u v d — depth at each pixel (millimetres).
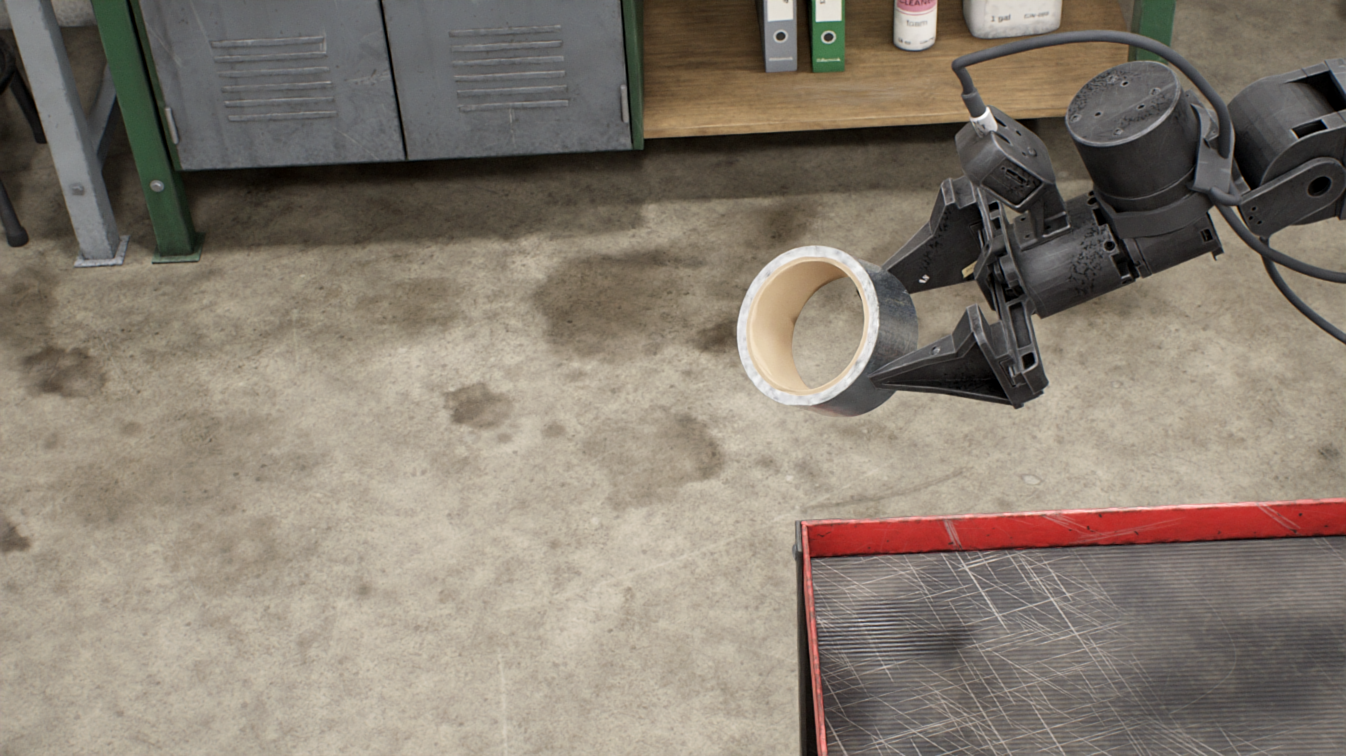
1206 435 2840
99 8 2977
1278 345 2974
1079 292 1164
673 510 2781
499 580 2699
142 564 2756
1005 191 1126
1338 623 1425
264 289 3196
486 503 2810
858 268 1187
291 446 2918
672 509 2783
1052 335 3017
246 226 3324
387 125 3088
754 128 3192
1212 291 3074
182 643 2645
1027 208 1133
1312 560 1471
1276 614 1434
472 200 3347
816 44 3251
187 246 3251
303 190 3392
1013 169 1117
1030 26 3321
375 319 3126
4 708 2579
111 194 3409
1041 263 1158
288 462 2893
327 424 2950
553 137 3105
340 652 2619
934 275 1244
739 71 3300
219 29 2980
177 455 2916
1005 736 1365
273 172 3435
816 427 2892
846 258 1192
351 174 3420
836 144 3415
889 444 2858
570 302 3134
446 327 3103
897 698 1393
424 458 2885
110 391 3030
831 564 1490
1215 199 1110
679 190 3339
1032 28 3324
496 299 3148
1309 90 1145
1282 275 3094
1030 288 1162
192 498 2848
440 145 3112
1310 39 3573
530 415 2942
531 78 3038
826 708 1390
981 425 2878
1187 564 1473
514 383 2997
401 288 3181
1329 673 1393
